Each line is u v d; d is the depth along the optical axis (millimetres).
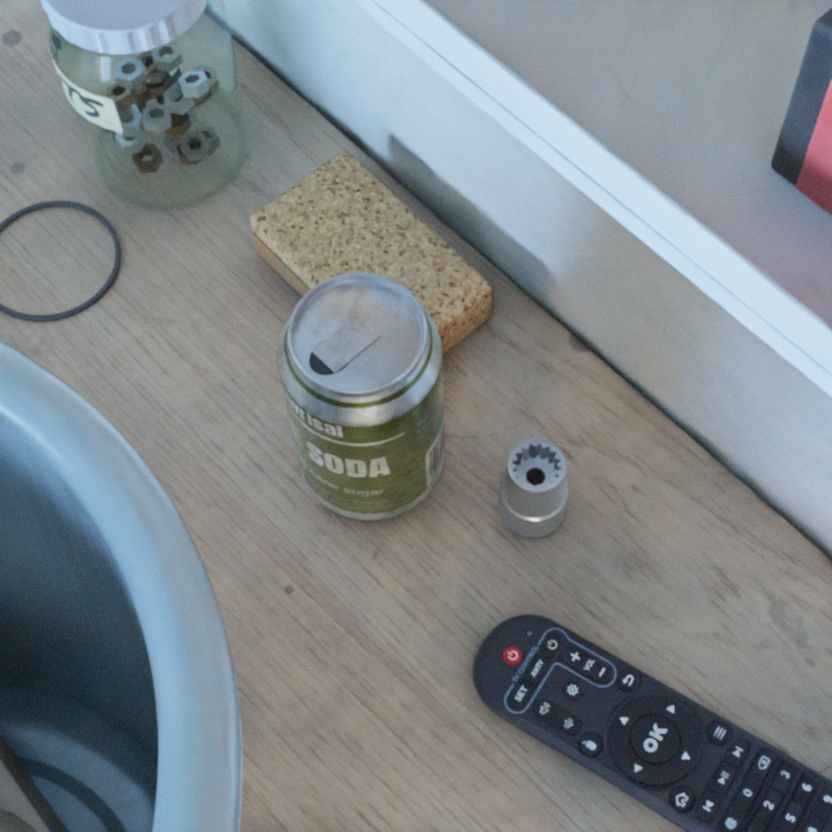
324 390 577
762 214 358
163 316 732
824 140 340
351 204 725
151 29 650
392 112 732
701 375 660
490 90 374
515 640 638
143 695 527
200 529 680
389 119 740
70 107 794
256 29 796
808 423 616
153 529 386
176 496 688
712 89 376
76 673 591
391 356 582
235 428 703
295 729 636
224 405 709
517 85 362
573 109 374
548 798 620
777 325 341
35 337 729
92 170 774
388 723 636
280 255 721
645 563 667
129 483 393
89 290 740
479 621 656
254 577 668
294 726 637
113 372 719
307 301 595
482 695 628
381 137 761
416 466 635
